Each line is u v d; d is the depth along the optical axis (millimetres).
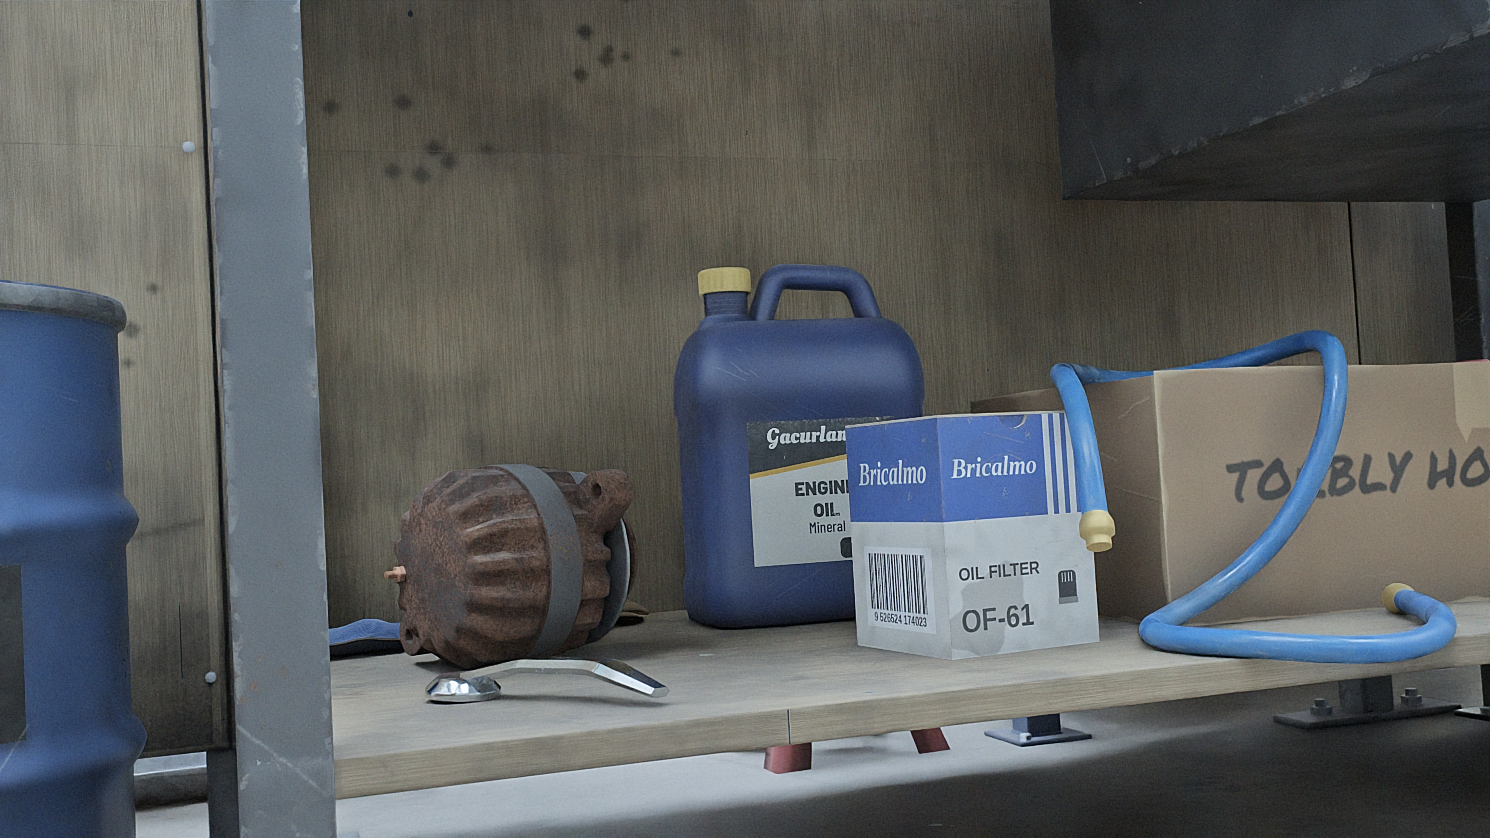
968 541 854
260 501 629
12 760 838
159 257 1186
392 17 1256
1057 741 1517
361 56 1246
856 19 1395
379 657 1034
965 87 1428
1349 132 1146
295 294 639
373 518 1227
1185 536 949
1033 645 871
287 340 636
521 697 791
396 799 1424
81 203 1170
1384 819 1141
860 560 936
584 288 1296
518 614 893
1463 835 1084
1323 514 977
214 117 632
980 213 1425
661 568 1304
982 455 863
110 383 947
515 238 1279
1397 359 1575
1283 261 1535
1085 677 754
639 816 1289
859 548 937
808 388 1092
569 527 911
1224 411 961
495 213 1274
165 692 1169
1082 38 1322
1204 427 957
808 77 1376
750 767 1479
